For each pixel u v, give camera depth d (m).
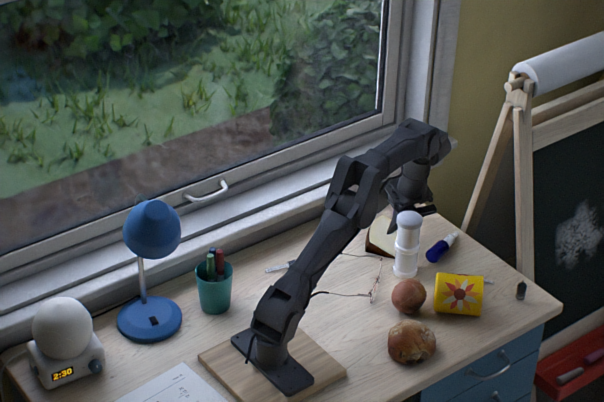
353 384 2.161
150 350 2.226
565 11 2.850
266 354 2.132
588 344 2.724
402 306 2.298
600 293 2.711
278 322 2.094
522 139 2.358
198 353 2.222
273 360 2.140
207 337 2.261
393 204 2.423
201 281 2.265
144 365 2.190
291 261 2.442
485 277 2.442
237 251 2.529
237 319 2.309
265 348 2.124
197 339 2.256
